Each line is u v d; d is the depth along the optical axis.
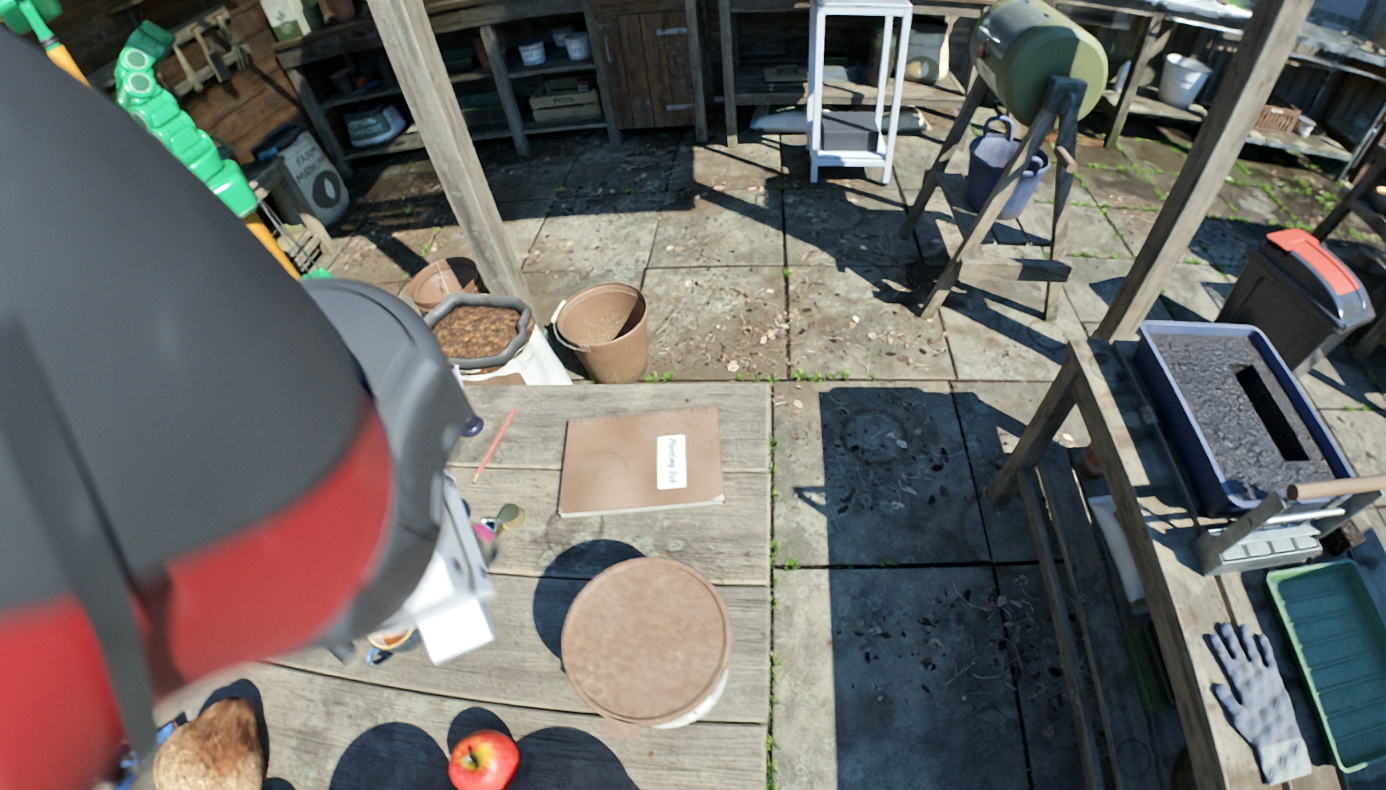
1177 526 0.789
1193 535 0.776
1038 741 1.118
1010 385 1.778
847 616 1.344
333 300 0.135
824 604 1.367
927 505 1.524
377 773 0.490
